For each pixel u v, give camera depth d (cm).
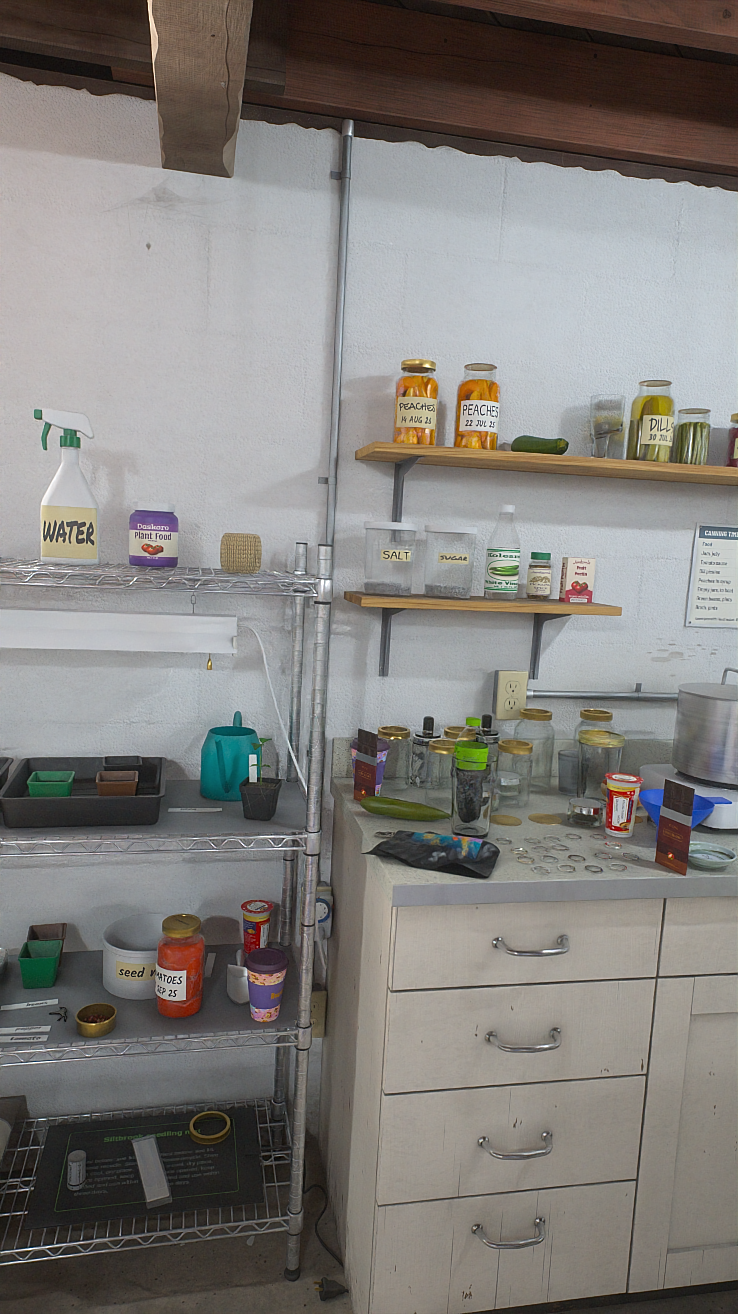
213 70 132.0
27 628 158.4
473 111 175.4
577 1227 153.0
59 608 164.7
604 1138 151.3
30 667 177.2
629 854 152.3
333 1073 187.0
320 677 151.0
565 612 177.1
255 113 171.4
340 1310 162.4
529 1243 146.2
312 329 178.0
